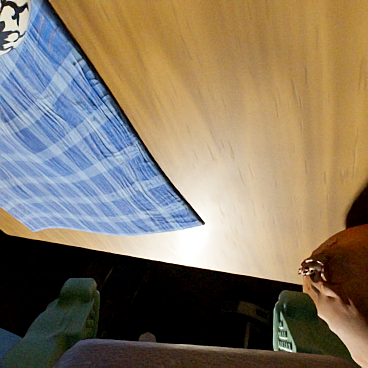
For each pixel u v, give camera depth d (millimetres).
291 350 88
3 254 2183
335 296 112
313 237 171
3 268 2181
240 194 168
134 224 257
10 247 2232
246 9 94
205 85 122
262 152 137
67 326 89
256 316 1966
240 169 152
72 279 115
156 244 276
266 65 105
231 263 243
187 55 114
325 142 119
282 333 102
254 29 97
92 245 363
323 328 100
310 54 96
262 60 104
